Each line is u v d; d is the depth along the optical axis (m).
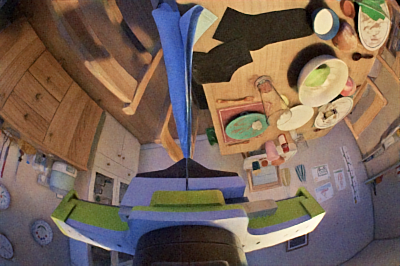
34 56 0.505
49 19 0.478
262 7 0.230
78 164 0.959
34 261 0.329
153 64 0.415
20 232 0.358
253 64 0.381
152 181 0.093
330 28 0.210
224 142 0.784
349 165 1.336
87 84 1.190
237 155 1.903
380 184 0.805
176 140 2.229
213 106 0.541
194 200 0.063
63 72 0.840
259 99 0.512
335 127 1.657
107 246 0.063
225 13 0.253
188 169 0.118
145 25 0.822
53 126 0.762
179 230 0.052
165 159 2.131
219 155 1.965
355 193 1.124
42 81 0.635
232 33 0.298
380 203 0.715
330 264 0.806
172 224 0.054
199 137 2.158
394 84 0.443
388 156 0.698
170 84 0.210
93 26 0.718
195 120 0.932
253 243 0.067
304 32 0.262
